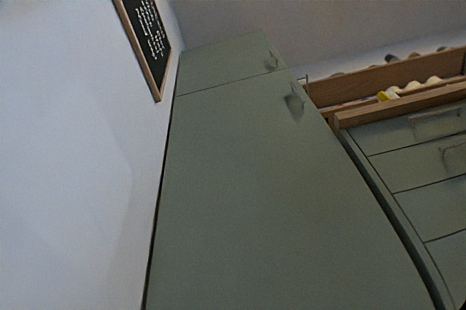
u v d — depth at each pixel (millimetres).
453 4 2103
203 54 1819
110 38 824
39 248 379
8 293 307
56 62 530
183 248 703
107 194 604
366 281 511
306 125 952
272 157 876
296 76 2355
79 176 521
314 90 1823
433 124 775
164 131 1156
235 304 556
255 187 798
